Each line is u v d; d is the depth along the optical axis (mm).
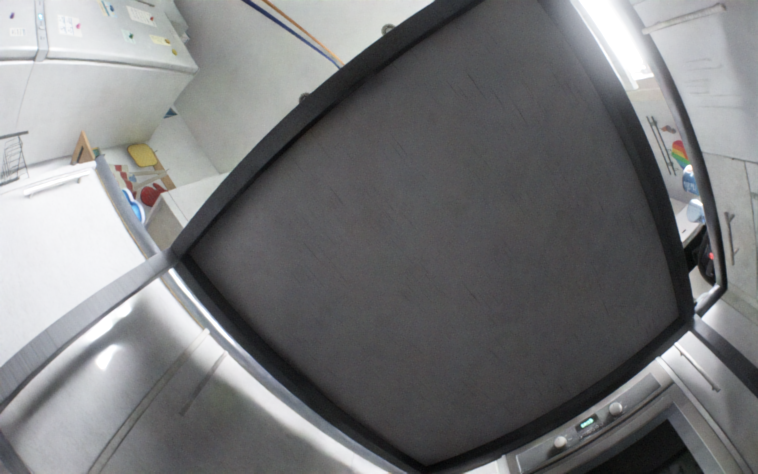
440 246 587
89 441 214
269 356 631
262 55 1872
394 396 692
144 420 366
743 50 275
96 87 755
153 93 1167
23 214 283
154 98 1206
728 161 471
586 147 537
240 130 2009
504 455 828
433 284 607
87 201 505
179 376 524
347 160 545
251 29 1815
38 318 247
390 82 510
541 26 480
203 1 1720
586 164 545
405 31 452
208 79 1899
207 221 534
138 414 363
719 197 563
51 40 389
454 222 575
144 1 1069
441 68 504
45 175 377
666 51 480
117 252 545
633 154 517
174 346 565
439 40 491
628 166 545
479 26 483
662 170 1637
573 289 615
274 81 1925
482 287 610
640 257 598
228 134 2014
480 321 631
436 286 609
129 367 415
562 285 611
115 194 603
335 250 589
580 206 567
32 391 150
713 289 708
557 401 711
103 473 192
